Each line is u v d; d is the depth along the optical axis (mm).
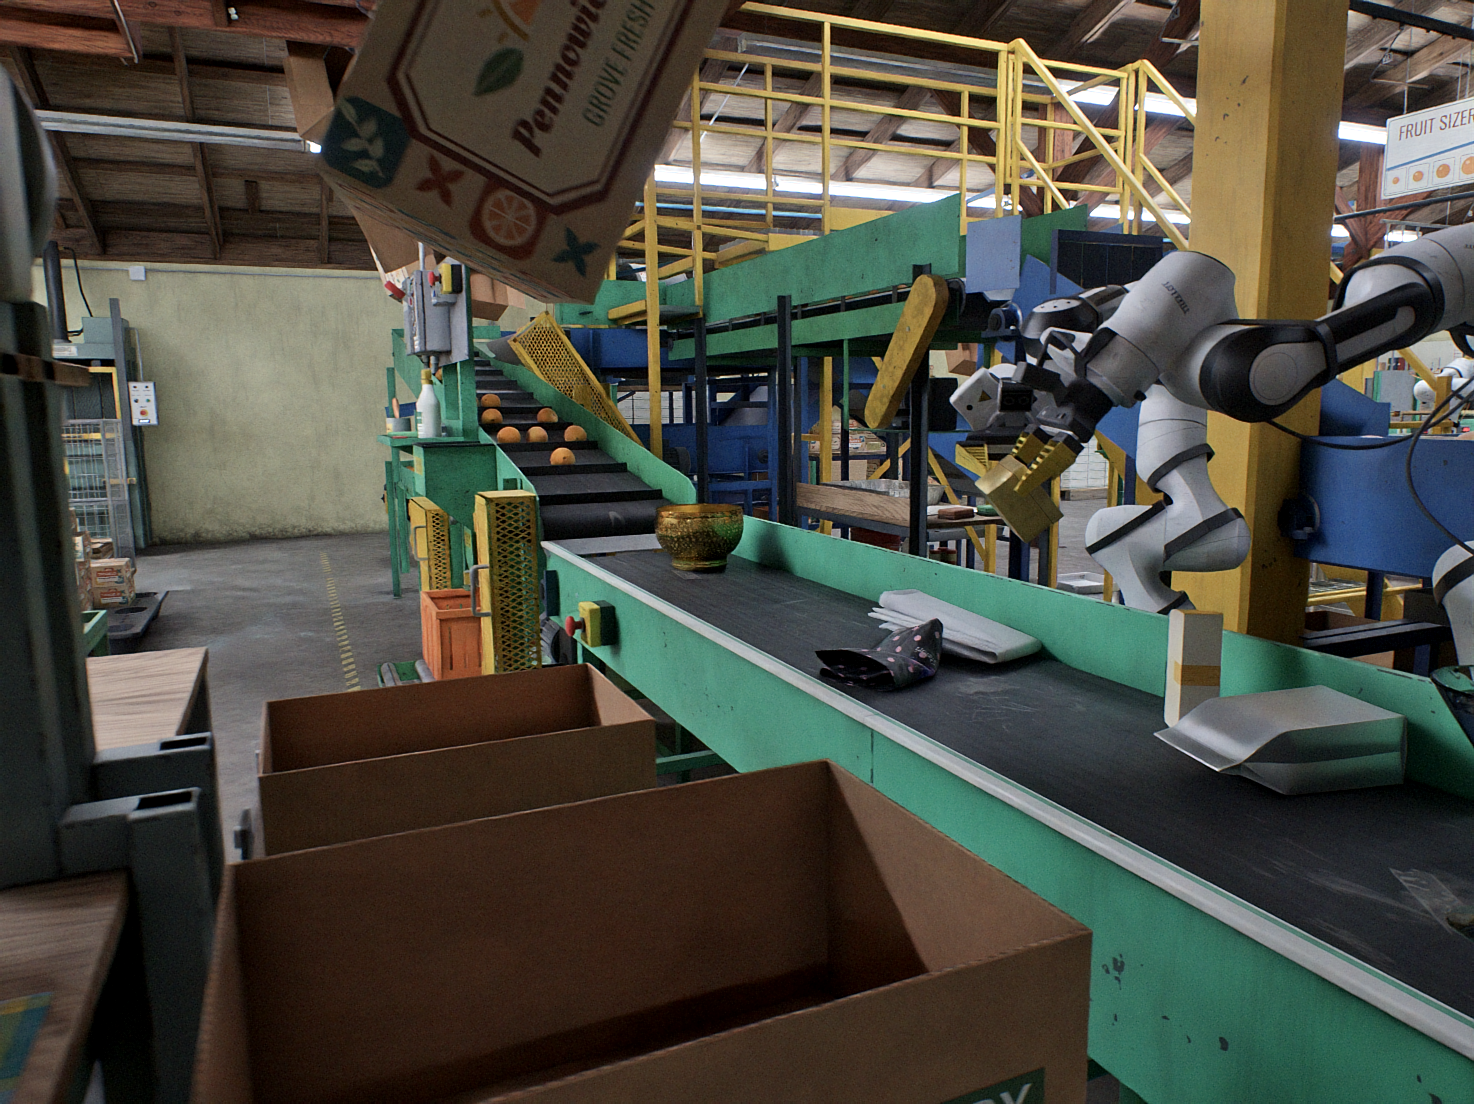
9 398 650
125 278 8362
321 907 635
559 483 2925
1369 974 600
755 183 8405
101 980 592
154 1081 718
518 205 655
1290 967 646
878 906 718
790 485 3833
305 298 8931
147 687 1159
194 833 707
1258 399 1038
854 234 3290
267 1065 634
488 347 5467
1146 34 7699
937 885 647
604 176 666
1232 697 1049
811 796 774
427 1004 671
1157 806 936
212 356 8694
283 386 8950
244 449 8888
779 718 1329
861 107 4596
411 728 1334
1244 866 814
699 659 1586
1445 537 1723
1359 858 826
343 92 610
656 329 4328
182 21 4694
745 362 4610
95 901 657
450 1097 683
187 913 712
